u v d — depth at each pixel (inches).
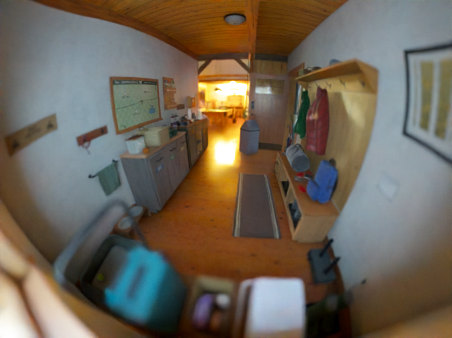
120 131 53.93
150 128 69.76
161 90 80.91
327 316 24.41
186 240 57.05
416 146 13.82
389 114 21.75
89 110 35.41
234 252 52.90
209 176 105.22
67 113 25.74
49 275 8.27
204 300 22.48
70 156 30.67
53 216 22.45
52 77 13.36
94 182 42.88
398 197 19.94
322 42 47.22
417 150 13.62
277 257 50.21
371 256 24.90
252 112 140.65
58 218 24.58
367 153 33.22
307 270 43.71
